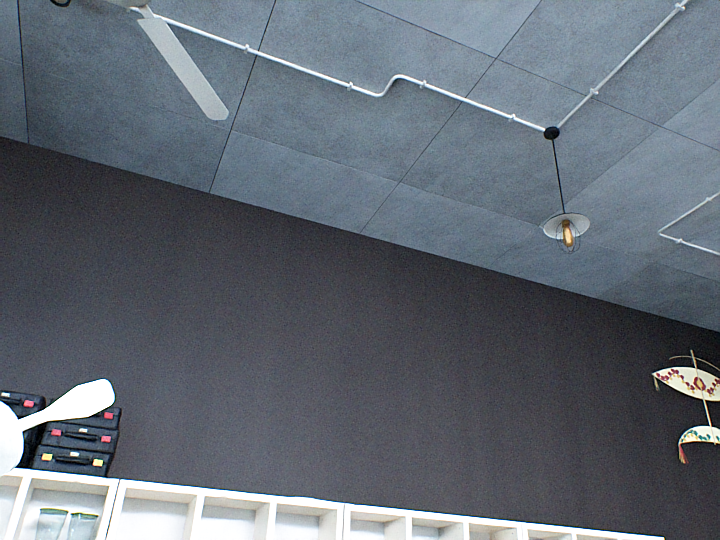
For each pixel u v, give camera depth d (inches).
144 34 129.63
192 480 140.14
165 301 157.01
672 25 123.72
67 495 128.30
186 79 96.66
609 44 128.19
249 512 141.68
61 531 124.99
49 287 146.60
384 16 123.97
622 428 202.26
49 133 157.37
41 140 159.81
